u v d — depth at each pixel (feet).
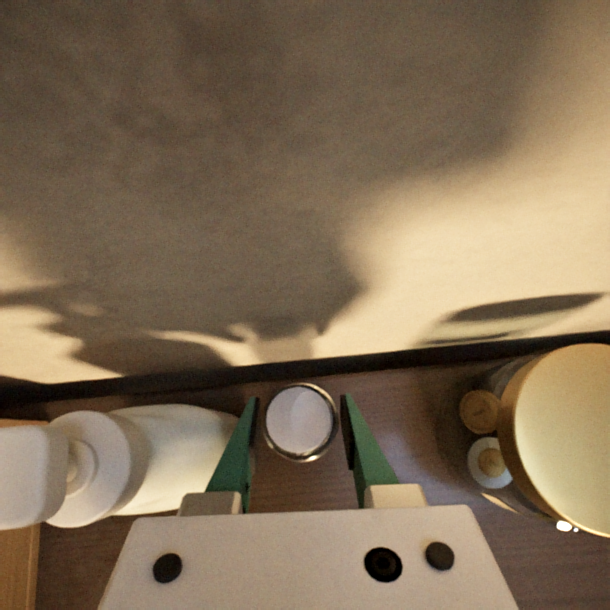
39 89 0.181
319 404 0.525
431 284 0.490
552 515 0.513
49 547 0.776
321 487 0.799
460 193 0.299
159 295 0.440
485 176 0.281
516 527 0.773
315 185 0.273
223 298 0.469
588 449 0.501
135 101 0.193
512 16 0.169
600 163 0.278
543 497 0.488
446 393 0.845
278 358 0.851
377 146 0.241
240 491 0.426
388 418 0.833
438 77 0.196
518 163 0.269
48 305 0.438
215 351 0.732
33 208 0.267
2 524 0.294
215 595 0.279
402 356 0.976
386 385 0.852
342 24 0.166
